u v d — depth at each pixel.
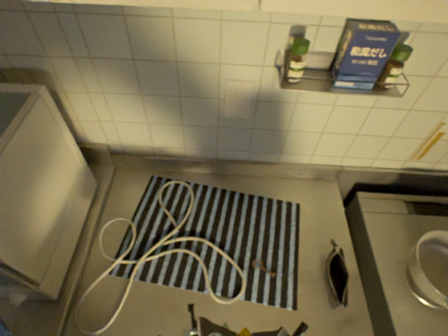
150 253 0.791
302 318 0.709
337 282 0.737
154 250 0.797
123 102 0.760
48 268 0.647
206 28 0.594
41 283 0.626
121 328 0.683
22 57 0.659
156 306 0.715
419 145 0.841
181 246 0.806
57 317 0.674
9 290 0.624
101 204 0.863
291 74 0.604
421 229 0.861
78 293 0.726
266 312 0.715
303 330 0.516
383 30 0.525
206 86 0.709
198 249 0.803
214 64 0.660
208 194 0.912
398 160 0.898
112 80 0.705
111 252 0.793
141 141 0.879
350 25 0.545
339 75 0.596
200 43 0.620
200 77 0.689
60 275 0.697
